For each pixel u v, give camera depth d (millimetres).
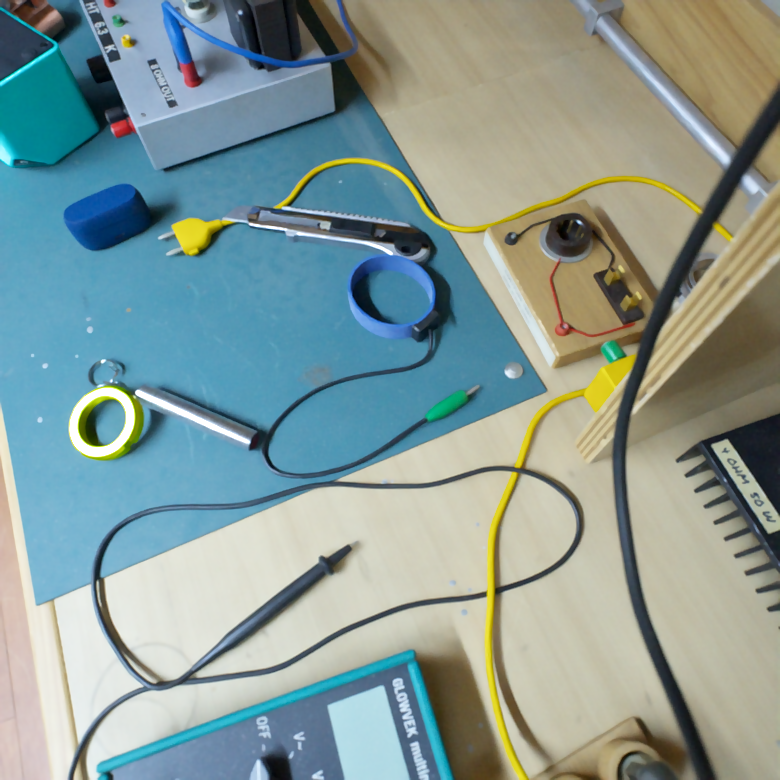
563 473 426
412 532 409
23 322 481
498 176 548
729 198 180
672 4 536
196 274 501
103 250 512
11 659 1207
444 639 380
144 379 459
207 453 432
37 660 378
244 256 508
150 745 326
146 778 322
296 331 476
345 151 560
